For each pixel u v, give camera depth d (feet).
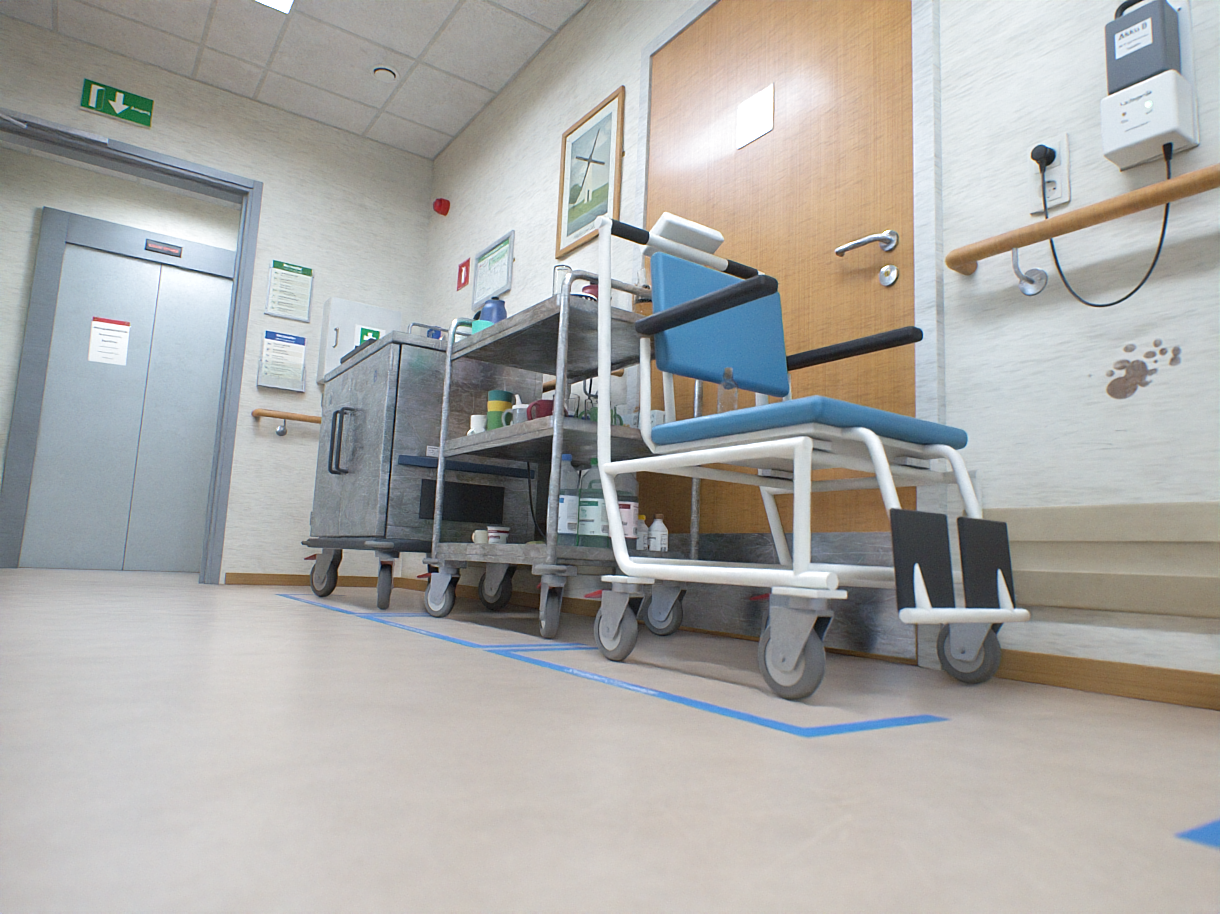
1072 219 4.973
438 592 8.200
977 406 5.669
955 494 5.732
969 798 2.344
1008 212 5.642
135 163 13.145
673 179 8.963
